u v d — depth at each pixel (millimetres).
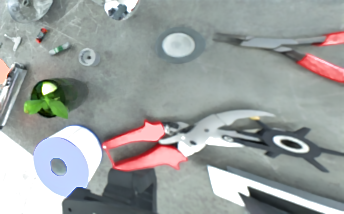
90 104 349
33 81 449
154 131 254
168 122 251
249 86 214
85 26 376
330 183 187
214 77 231
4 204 1478
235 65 222
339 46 191
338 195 184
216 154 224
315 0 201
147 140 258
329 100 190
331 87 190
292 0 207
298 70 199
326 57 193
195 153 235
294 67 201
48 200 1206
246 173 206
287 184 198
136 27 307
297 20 204
